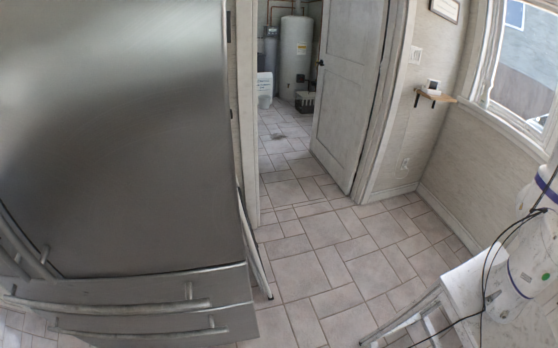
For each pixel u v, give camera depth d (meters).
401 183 1.821
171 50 0.184
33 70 0.124
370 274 1.280
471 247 1.329
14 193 0.183
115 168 0.237
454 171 1.489
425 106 1.359
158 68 0.190
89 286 0.359
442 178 1.626
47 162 0.191
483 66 1.038
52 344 0.610
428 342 0.865
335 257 1.393
